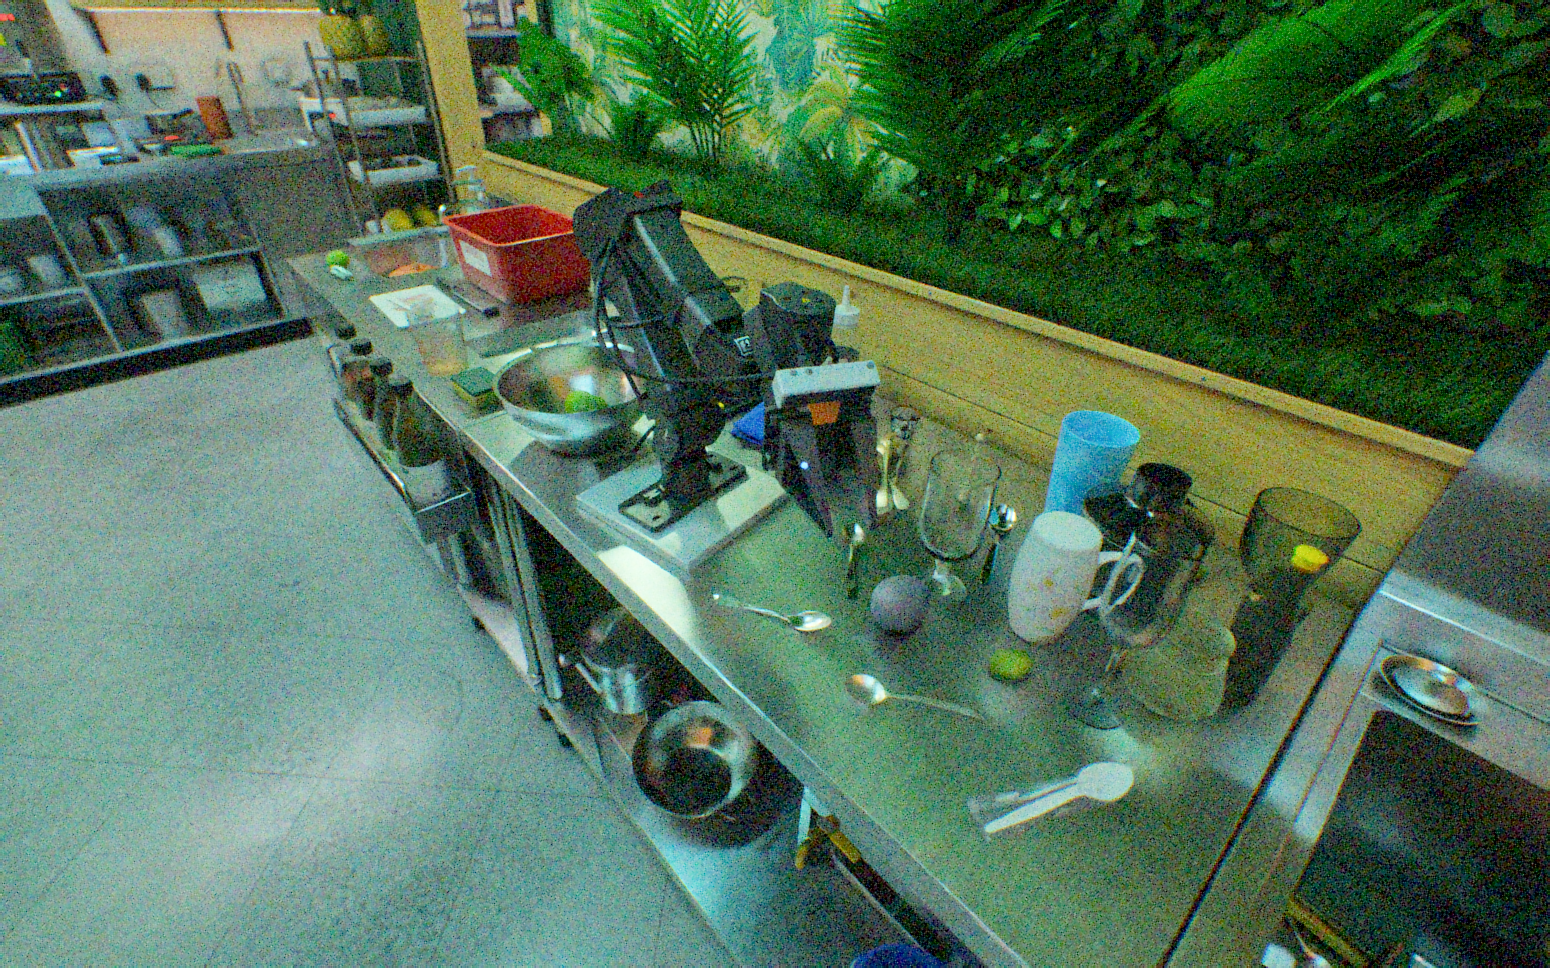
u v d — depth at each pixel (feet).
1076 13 2.975
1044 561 2.254
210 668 5.831
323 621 6.285
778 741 2.185
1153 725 2.178
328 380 10.402
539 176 6.375
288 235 10.871
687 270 2.494
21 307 10.769
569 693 4.996
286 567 6.895
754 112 5.527
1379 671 2.396
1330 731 2.161
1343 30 2.273
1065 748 2.109
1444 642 2.358
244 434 9.065
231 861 4.507
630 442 3.607
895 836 1.882
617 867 4.481
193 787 4.936
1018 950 1.653
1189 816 1.931
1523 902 2.180
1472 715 2.234
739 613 2.580
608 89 6.894
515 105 12.993
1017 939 1.673
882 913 3.726
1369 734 2.345
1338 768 2.087
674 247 2.521
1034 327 3.191
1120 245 3.679
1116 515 2.419
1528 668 2.216
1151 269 3.516
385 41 10.026
